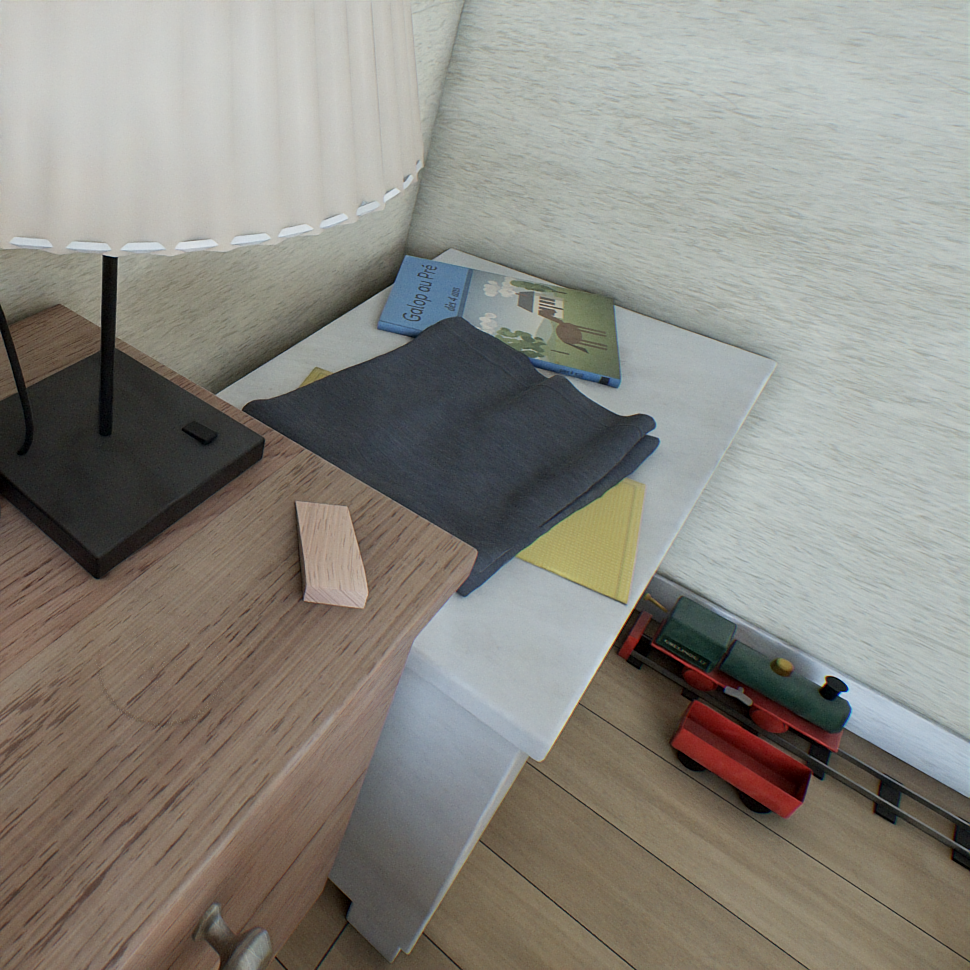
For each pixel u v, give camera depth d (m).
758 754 0.845
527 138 0.941
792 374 0.830
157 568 0.404
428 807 0.585
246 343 0.910
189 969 0.398
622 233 0.902
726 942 0.731
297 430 0.682
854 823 0.822
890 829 0.818
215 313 0.835
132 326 0.741
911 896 0.765
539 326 0.858
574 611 0.550
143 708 0.338
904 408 0.772
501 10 0.910
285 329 0.965
